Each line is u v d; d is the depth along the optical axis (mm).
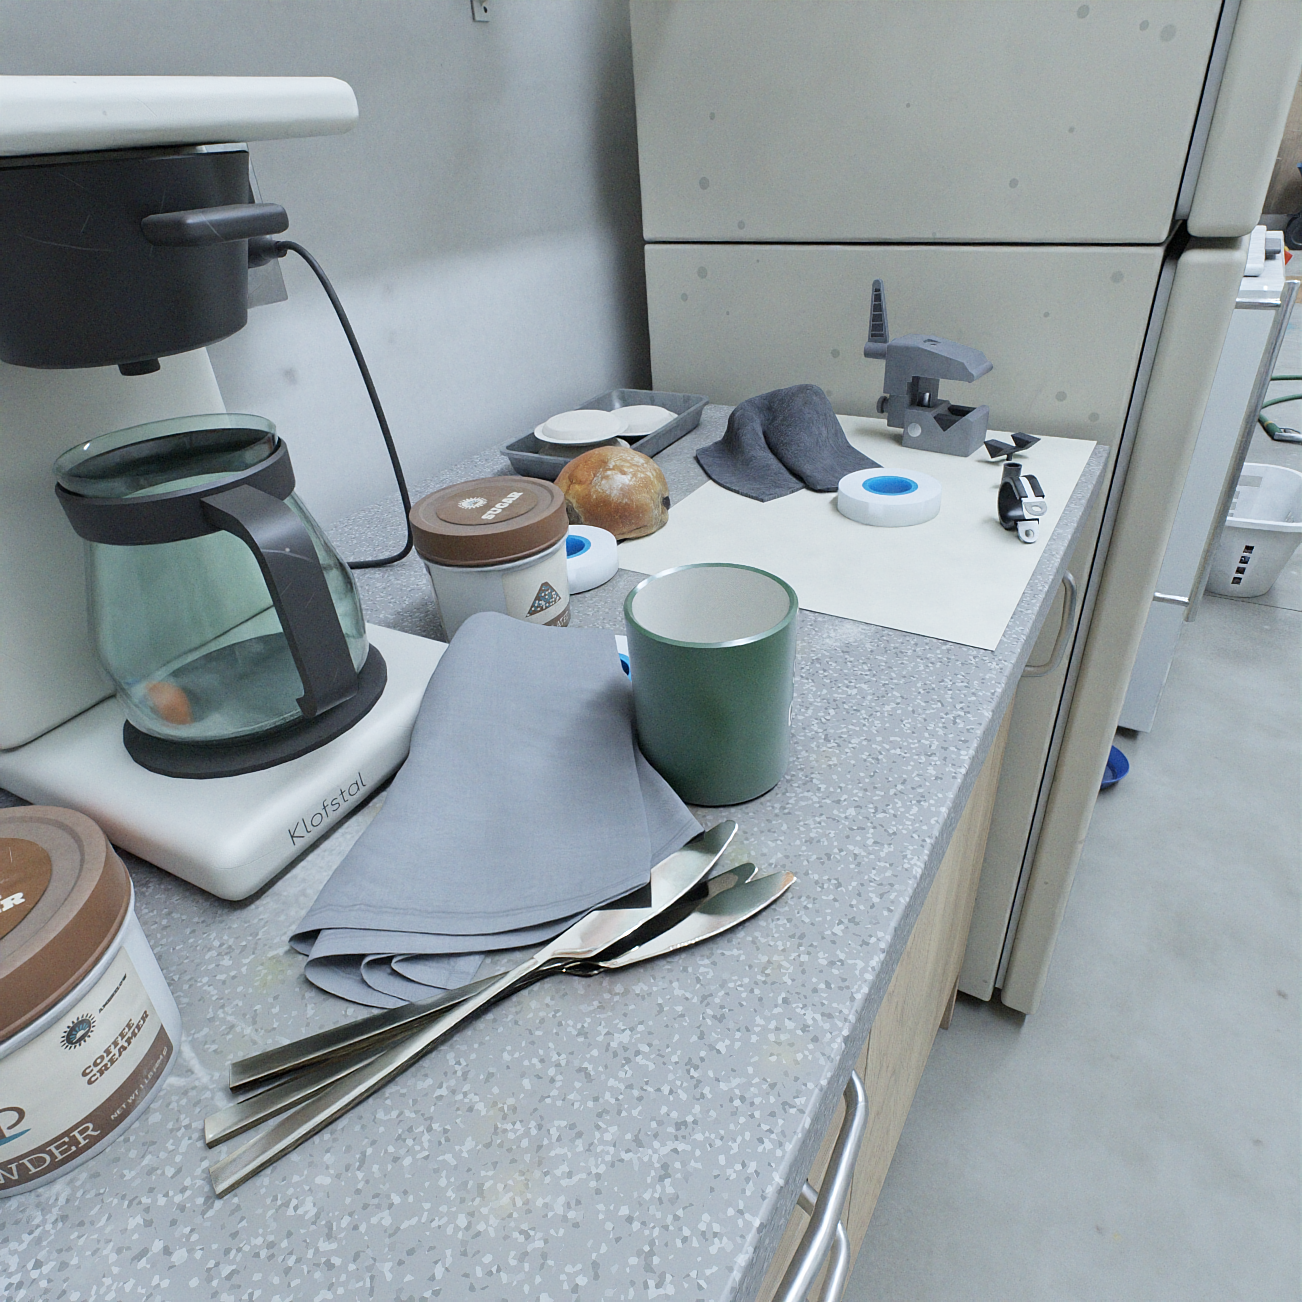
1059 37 711
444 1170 280
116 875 288
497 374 947
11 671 416
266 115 318
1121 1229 1054
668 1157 279
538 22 879
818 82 820
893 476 723
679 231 963
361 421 805
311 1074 308
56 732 440
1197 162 712
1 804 456
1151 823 1629
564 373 1047
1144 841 1592
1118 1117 1168
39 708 431
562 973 343
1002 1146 1146
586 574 614
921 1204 1092
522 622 495
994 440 782
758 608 432
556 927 355
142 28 577
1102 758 1002
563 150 955
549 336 1007
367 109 735
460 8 793
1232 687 1977
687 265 978
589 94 970
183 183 303
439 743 427
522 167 907
